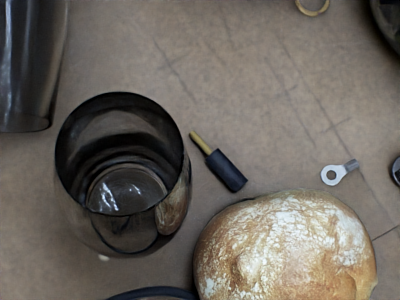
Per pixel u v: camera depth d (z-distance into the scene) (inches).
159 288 21.46
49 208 21.91
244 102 22.66
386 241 22.16
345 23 23.21
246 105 22.65
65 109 22.40
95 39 22.79
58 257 21.69
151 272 21.73
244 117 22.59
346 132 22.64
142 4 23.03
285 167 22.39
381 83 22.94
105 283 21.62
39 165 22.10
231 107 22.62
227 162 21.88
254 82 22.78
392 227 22.24
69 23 22.84
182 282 21.72
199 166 22.29
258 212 20.19
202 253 20.51
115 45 22.79
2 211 21.84
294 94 22.77
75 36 22.78
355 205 22.29
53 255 21.69
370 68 23.00
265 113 22.64
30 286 21.52
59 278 21.59
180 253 21.85
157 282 21.69
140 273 21.71
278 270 19.39
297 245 19.49
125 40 22.82
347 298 19.78
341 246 19.89
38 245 21.72
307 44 23.04
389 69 23.02
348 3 23.32
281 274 19.37
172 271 21.76
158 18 22.98
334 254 19.81
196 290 21.70
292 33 23.08
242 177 21.83
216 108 22.60
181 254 21.85
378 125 22.72
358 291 20.11
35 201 21.92
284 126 22.60
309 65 22.94
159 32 22.91
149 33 22.89
